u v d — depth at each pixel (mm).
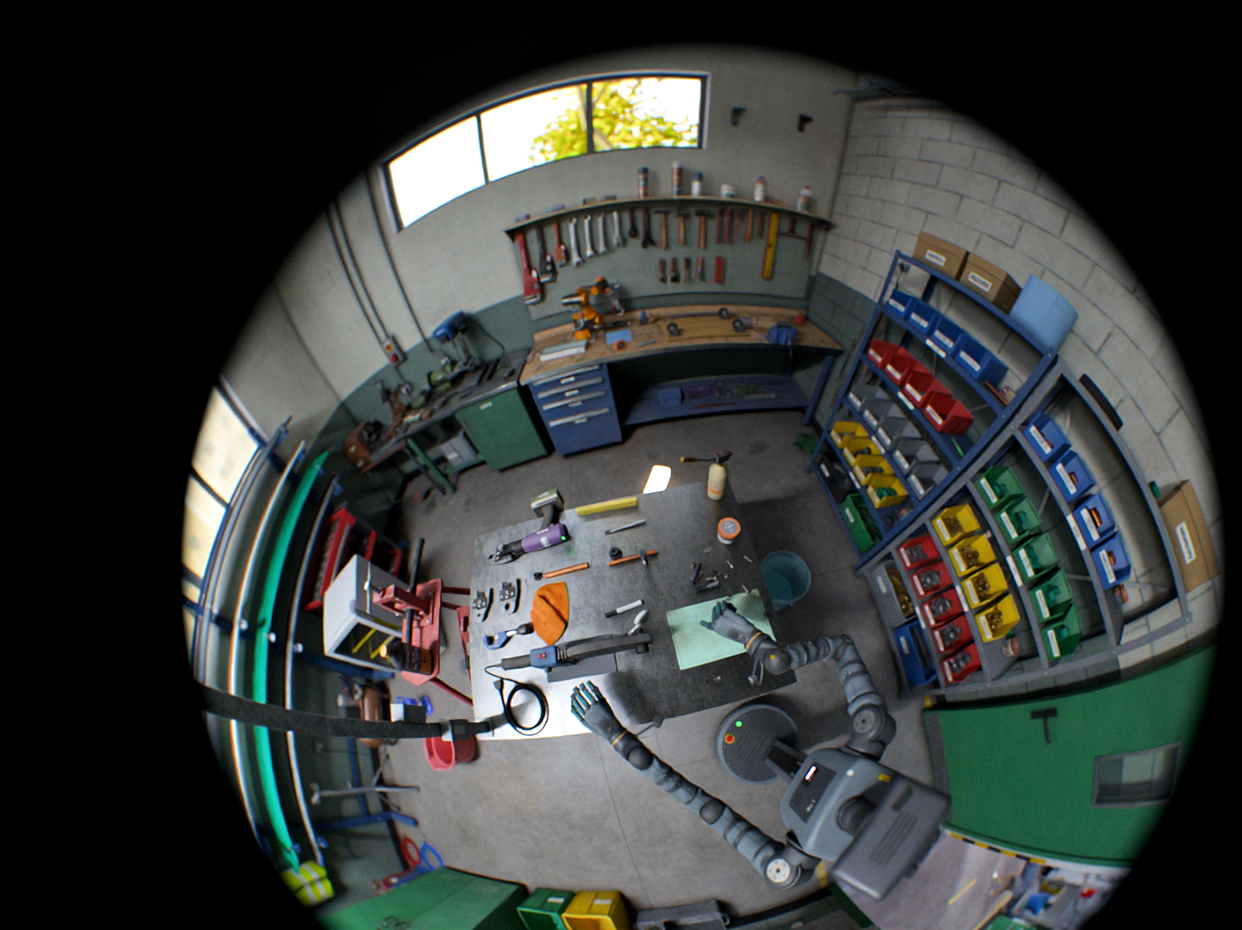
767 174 738
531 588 921
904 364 1146
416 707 434
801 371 2430
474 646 820
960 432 1017
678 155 573
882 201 609
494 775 1271
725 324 1708
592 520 1038
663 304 1741
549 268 1128
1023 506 788
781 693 1617
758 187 801
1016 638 890
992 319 591
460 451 1874
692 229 1157
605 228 1014
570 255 1127
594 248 1137
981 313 629
